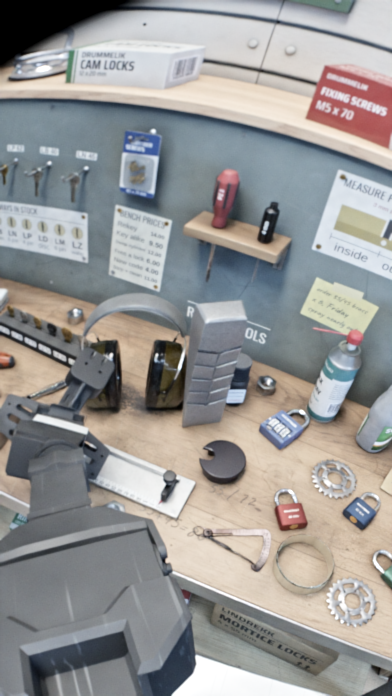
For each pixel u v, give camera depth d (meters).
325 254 0.644
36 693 0.165
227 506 0.715
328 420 0.828
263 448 0.776
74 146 0.531
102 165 0.562
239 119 0.472
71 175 0.552
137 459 0.697
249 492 0.736
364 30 0.444
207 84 0.512
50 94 0.436
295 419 0.820
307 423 0.806
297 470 0.776
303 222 0.606
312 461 0.792
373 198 0.549
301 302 0.727
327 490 0.770
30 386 0.706
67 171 0.573
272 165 0.537
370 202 0.555
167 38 0.482
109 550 0.225
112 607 0.194
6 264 0.758
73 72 0.427
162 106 0.462
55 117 0.482
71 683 0.185
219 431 0.768
